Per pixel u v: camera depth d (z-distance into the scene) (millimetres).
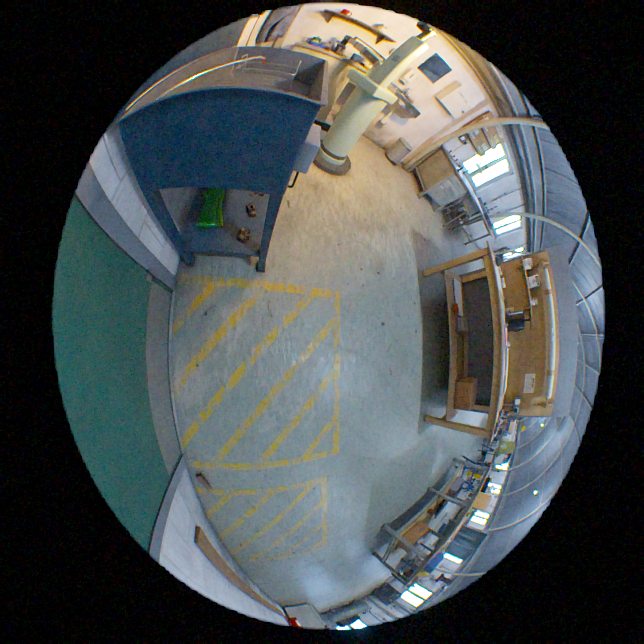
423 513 1174
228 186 337
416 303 1594
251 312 902
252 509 687
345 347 1155
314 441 976
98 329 136
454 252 2430
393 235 1553
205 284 789
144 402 348
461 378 1485
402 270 1543
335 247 1207
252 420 827
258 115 175
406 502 1359
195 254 765
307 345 1034
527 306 941
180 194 527
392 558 1205
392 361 1351
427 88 691
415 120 1240
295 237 1071
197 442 643
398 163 1971
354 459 1092
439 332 1786
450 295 1512
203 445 658
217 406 747
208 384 742
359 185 1433
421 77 569
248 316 892
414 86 740
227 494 642
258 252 774
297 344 1007
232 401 792
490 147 970
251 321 897
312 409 1000
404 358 1427
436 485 1733
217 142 203
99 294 137
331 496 962
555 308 557
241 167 290
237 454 745
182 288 719
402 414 1366
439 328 1794
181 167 217
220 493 621
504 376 942
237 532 563
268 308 950
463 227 2581
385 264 1434
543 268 660
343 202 1302
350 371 1154
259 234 782
